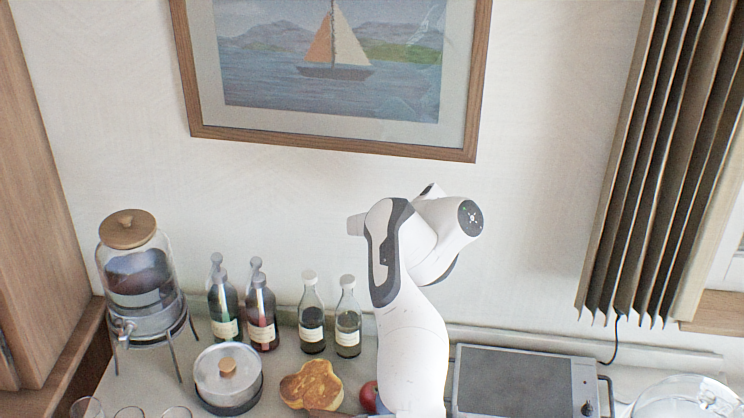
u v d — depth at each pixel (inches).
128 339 73.10
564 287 78.62
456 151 69.78
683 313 73.51
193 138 73.42
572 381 79.06
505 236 75.64
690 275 70.61
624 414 72.56
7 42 66.91
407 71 65.95
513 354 81.35
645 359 81.43
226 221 79.19
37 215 74.33
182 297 85.20
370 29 64.06
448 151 69.88
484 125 68.44
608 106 65.75
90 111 73.08
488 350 81.69
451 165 71.45
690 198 64.55
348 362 82.13
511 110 67.19
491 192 72.70
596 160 69.11
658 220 67.80
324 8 63.47
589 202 71.94
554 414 76.10
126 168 76.69
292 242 79.74
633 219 65.96
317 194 75.54
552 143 68.64
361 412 77.69
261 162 74.08
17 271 71.89
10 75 67.81
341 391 76.83
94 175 77.78
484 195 73.01
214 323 80.72
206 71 68.52
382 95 67.67
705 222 66.99
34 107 72.01
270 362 82.00
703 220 67.11
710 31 56.30
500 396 77.54
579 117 66.74
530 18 61.96
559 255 76.20
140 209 73.05
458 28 63.00
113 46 68.51
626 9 60.50
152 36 67.39
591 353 81.94
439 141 69.76
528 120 67.56
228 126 71.76
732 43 56.82
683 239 68.33
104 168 77.06
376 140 70.57
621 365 82.31
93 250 84.22
